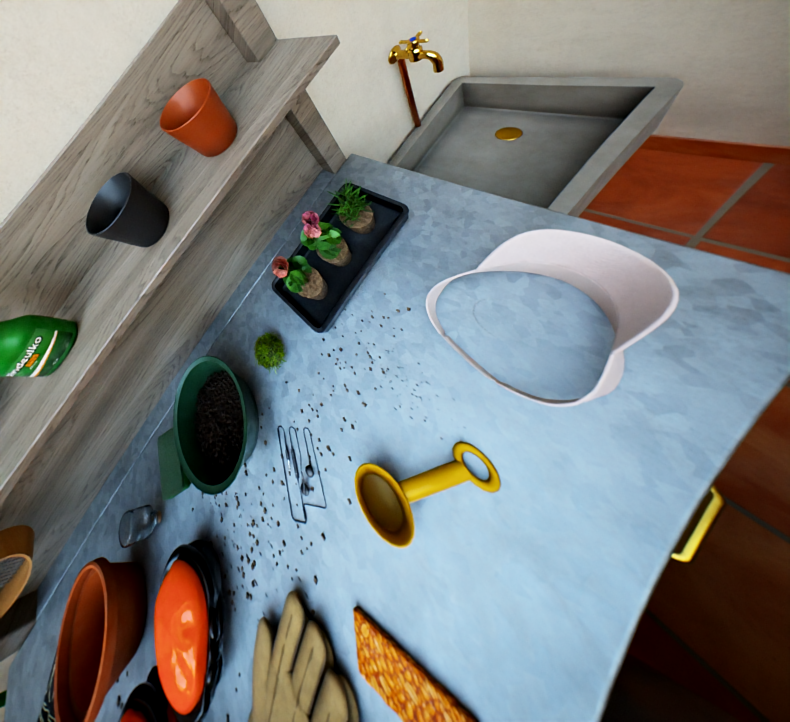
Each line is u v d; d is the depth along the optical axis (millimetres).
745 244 936
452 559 442
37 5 417
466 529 444
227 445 614
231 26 509
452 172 1102
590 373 444
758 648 746
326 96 815
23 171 478
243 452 550
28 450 413
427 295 533
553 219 532
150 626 613
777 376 393
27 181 486
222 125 442
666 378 419
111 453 778
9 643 735
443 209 626
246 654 521
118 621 578
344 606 479
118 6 468
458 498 457
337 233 611
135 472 763
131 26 487
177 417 661
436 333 541
